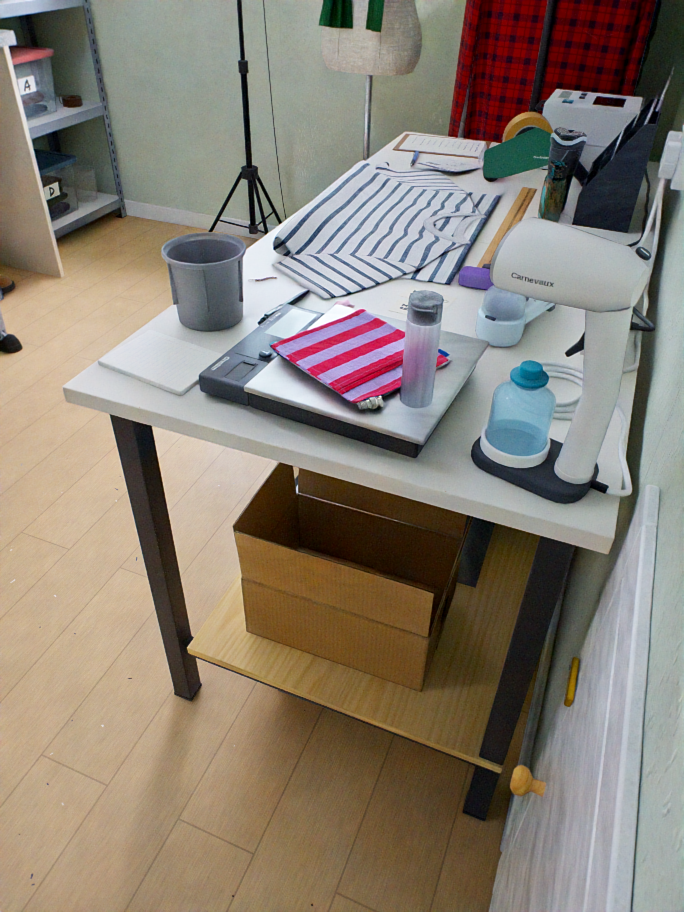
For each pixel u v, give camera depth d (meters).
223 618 1.307
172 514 1.807
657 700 0.434
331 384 0.813
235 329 1.032
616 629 0.586
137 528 1.100
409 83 2.657
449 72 2.582
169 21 2.872
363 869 1.151
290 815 1.217
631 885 0.375
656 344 1.010
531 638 0.896
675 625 0.440
